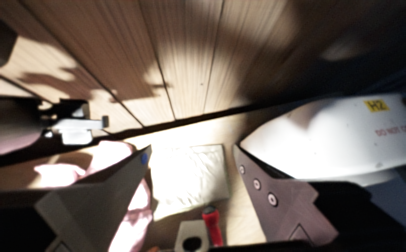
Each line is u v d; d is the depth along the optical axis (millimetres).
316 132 159
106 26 150
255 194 91
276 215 72
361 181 169
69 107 150
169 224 284
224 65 267
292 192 61
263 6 180
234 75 304
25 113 124
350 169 137
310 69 391
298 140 176
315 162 158
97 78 212
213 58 244
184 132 372
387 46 396
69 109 150
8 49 111
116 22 149
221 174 329
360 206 51
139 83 243
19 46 143
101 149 322
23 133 121
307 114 168
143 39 173
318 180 57
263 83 379
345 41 313
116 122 342
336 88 652
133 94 267
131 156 92
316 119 161
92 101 249
